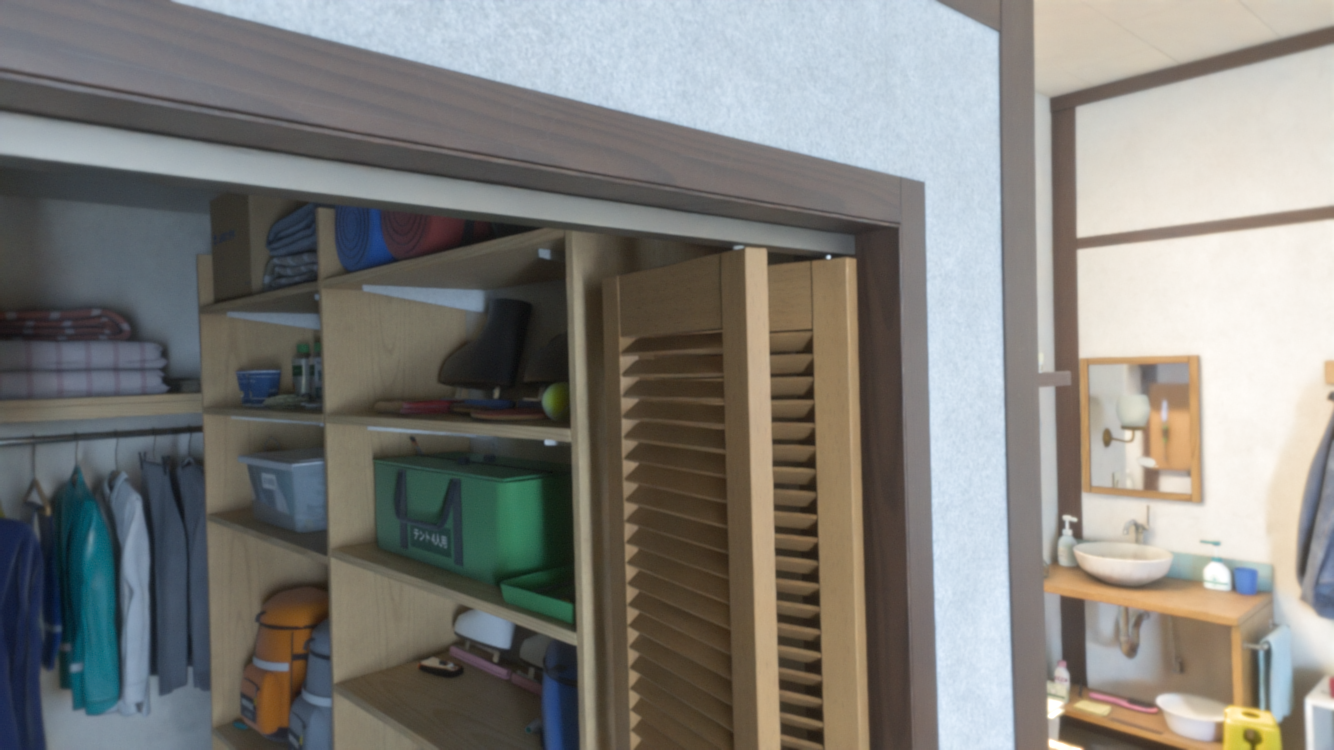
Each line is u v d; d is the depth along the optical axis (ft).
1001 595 3.796
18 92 1.458
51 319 8.511
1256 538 10.442
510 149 2.030
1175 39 9.963
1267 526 10.359
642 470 3.583
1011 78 3.849
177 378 10.220
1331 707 9.194
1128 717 10.630
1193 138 10.784
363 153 1.890
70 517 8.789
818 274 3.256
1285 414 10.193
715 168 2.506
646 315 3.415
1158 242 11.093
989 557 3.726
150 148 1.697
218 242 8.299
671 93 2.456
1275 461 10.278
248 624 8.794
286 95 1.685
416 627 6.771
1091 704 10.952
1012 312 3.853
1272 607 10.298
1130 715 10.687
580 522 4.086
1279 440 10.243
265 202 7.767
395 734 6.653
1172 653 11.144
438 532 5.543
